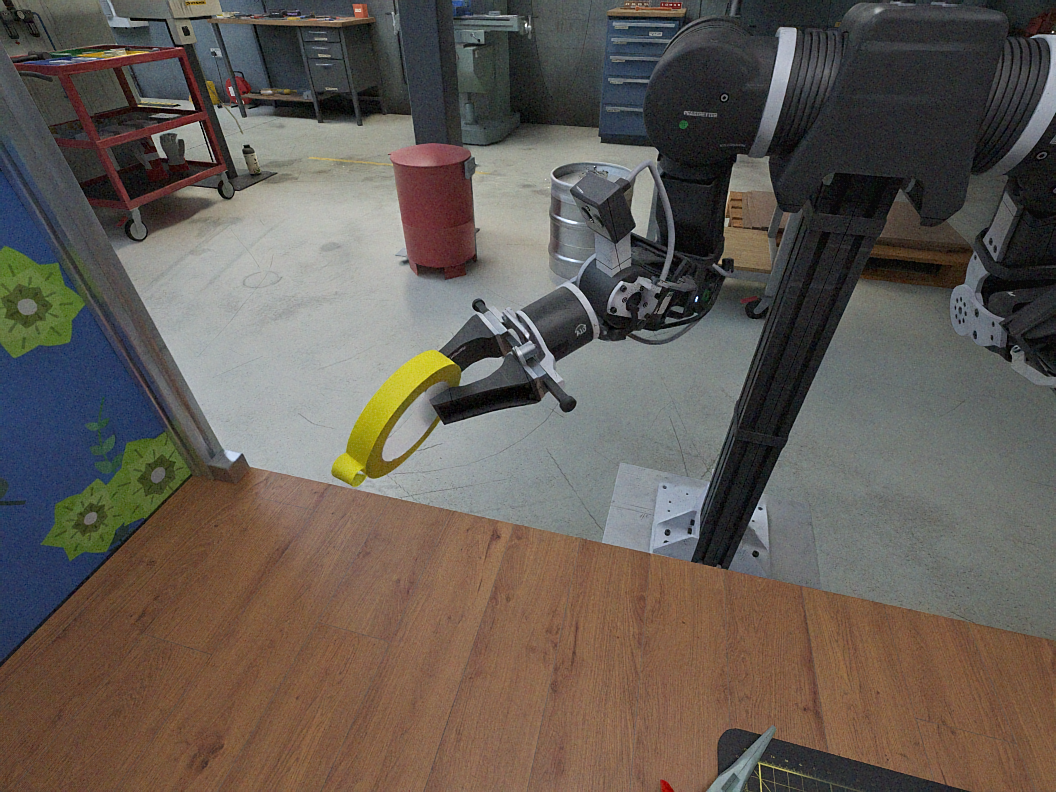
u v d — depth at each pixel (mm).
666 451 1737
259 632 466
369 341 2244
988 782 382
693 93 445
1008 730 408
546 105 5284
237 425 1829
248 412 1883
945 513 1542
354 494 589
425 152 2397
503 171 4136
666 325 585
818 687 432
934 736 405
